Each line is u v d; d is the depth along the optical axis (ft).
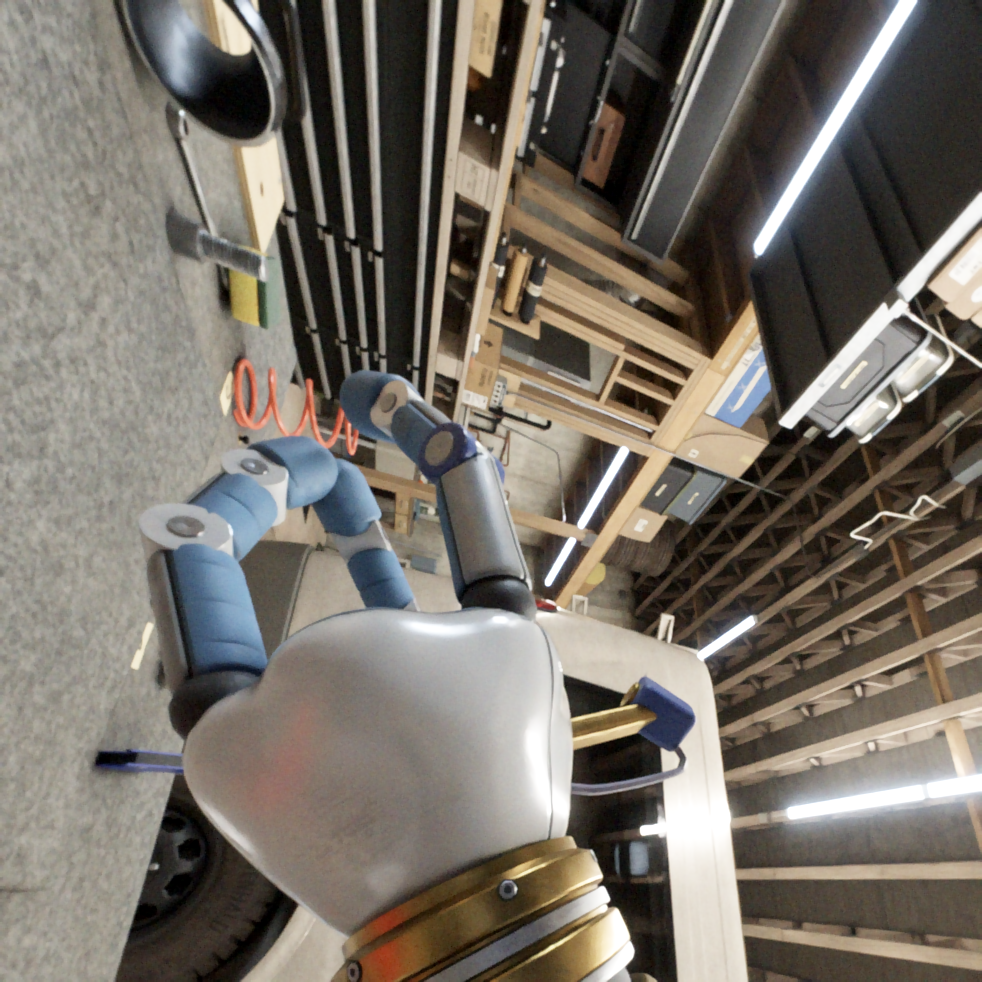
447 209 4.871
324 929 4.683
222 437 1.824
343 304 6.201
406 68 3.901
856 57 8.398
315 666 0.287
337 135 4.297
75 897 1.306
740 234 11.183
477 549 0.398
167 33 1.149
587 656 7.331
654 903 6.569
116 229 1.093
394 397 0.482
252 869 4.644
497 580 0.393
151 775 1.632
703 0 7.939
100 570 1.197
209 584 0.375
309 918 4.647
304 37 3.766
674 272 11.485
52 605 1.050
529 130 8.831
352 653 0.292
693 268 11.740
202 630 0.354
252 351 1.995
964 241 5.435
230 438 1.896
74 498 1.076
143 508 1.344
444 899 0.293
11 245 0.840
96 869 1.387
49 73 0.872
